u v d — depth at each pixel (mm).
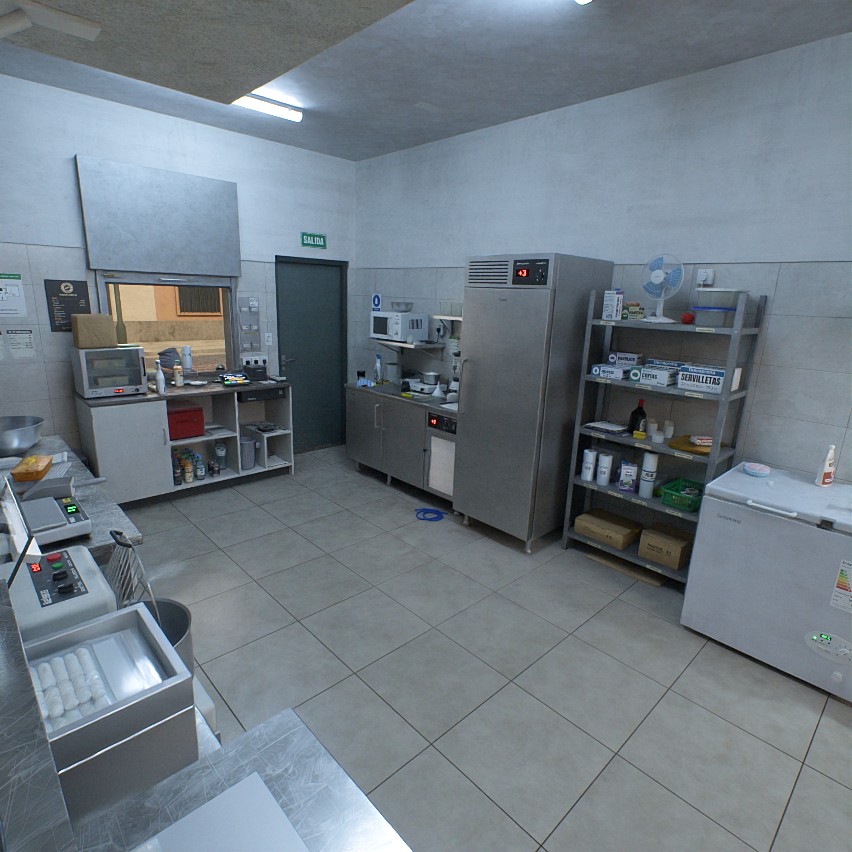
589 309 3237
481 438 3585
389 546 3594
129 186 3913
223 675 2343
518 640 2659
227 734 2035
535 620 2830
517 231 3984
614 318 3196
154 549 3432
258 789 828
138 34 538
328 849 784
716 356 3102
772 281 2840
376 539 3689
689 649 2640
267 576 3162
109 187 3827
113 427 3741
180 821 774
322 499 4358
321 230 5169
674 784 1895
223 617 2754
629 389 3528
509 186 3977
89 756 907
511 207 3992
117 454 3796
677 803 1823
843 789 1901
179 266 4271
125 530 1813
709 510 2597
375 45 2773
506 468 3460
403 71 3084
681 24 2449
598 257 3539
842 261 2612
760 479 2696
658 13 2363
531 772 1921
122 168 3858
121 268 3988
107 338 3759
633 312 3280
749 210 2861
